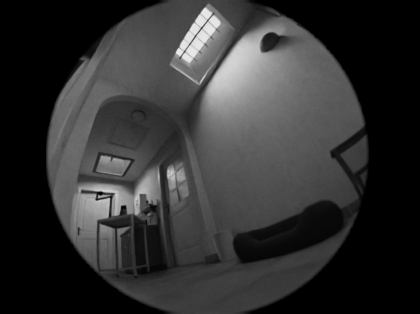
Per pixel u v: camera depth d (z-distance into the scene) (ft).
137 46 5.895
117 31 4.486
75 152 3.589
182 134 8.006
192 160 7.092
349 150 3.052
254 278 1.549
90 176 11.593
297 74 4.469
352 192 2.813
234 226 4.963
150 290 2.177
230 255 4.005
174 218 8.180
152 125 9.229
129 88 6.886
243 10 6.562
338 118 3.366
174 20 5.810
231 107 6.470
